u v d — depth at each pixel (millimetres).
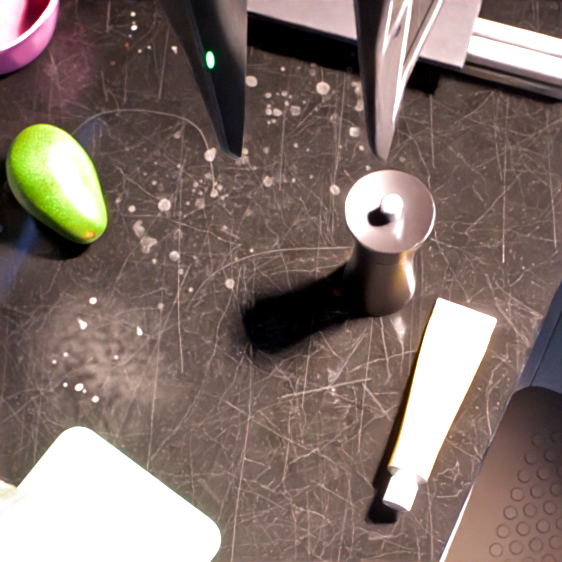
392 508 739
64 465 738
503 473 1651
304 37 821
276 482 742
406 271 718
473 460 748
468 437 752
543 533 1630
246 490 740
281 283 775
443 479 745
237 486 741
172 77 811
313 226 785
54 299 769
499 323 771
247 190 791
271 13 783
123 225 783
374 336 767
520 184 796
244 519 736
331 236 784
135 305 769
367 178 657
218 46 367
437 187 794
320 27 782
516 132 806
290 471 744
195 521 731
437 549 734
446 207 791
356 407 755
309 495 740
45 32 783
